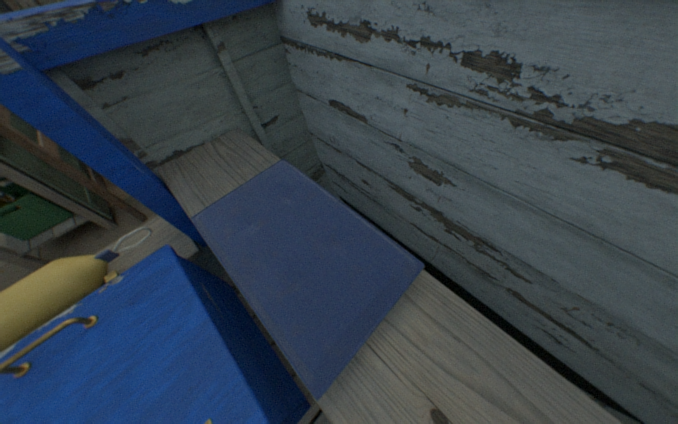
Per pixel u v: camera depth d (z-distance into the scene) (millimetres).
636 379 482
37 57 358
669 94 232
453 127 425
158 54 484
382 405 281
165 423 335
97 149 416
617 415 584
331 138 769
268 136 757
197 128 609
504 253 529
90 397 359
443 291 358
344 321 294
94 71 437
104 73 448
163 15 422
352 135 671
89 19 369
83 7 359
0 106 1216
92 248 1694
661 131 251
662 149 258
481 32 309
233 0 476
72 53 379
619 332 442
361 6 407
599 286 413
